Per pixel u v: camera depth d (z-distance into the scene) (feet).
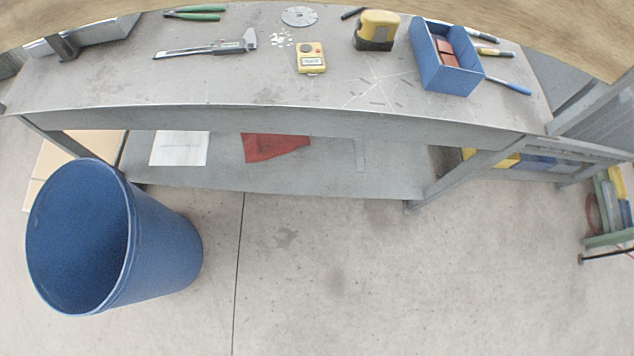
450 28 1.649
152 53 1.598
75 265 2.300
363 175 3.656
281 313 3.504
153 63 1.559
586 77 1.397
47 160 3.726
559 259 3.765
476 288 3.641
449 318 3.462
